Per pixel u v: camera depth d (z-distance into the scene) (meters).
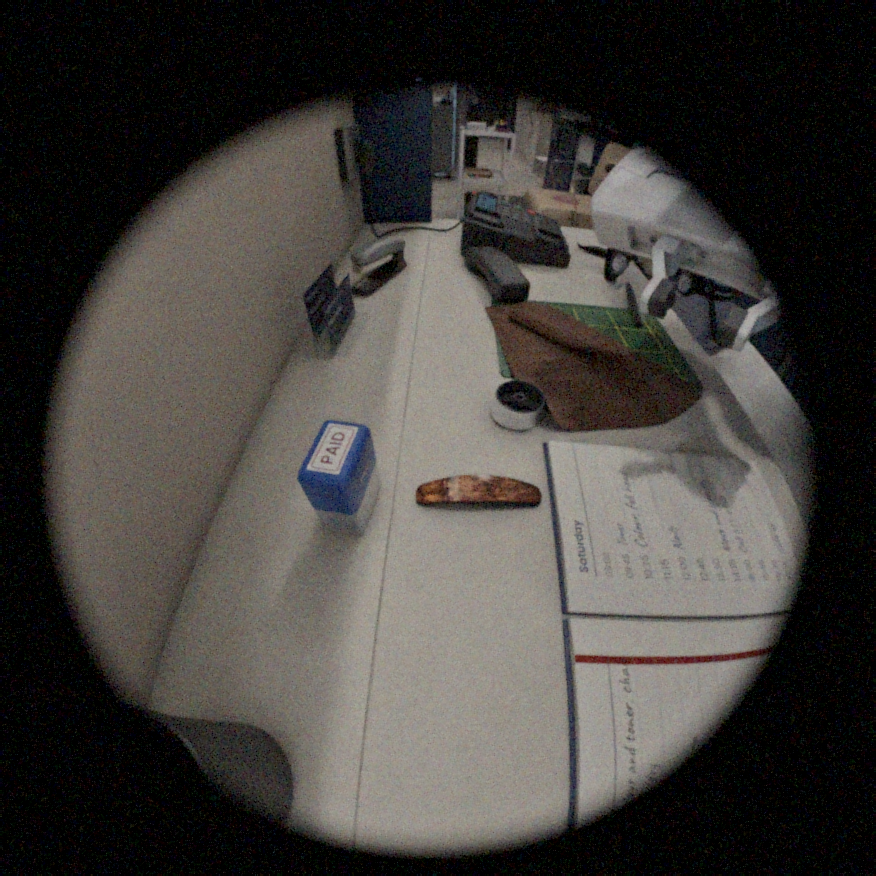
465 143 4.016
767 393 0.612
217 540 0.248
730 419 0.330
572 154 2.545
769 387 0.625
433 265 0.534
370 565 0.238
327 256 0.478
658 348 0.399
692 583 0.218
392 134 0.539
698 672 0.184
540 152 4.443
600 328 0.421
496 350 0.392
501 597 0.225
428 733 0.178
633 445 0.306
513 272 0.445
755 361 0.680
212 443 0.255
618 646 0.197
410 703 0.188
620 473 0.276
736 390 0.612
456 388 0.351
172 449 0.212
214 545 0.246
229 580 0.230
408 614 0.219
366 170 0.502
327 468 0.199
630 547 0.236
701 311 0.653
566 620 0.214
